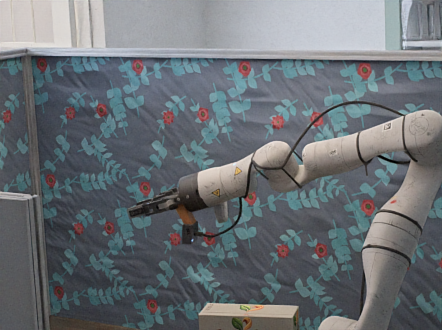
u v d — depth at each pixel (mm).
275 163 2336
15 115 3174
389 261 2130
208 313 2244
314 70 2750
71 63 3120
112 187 3123
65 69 3134
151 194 3061
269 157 2337
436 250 2671
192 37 5074
